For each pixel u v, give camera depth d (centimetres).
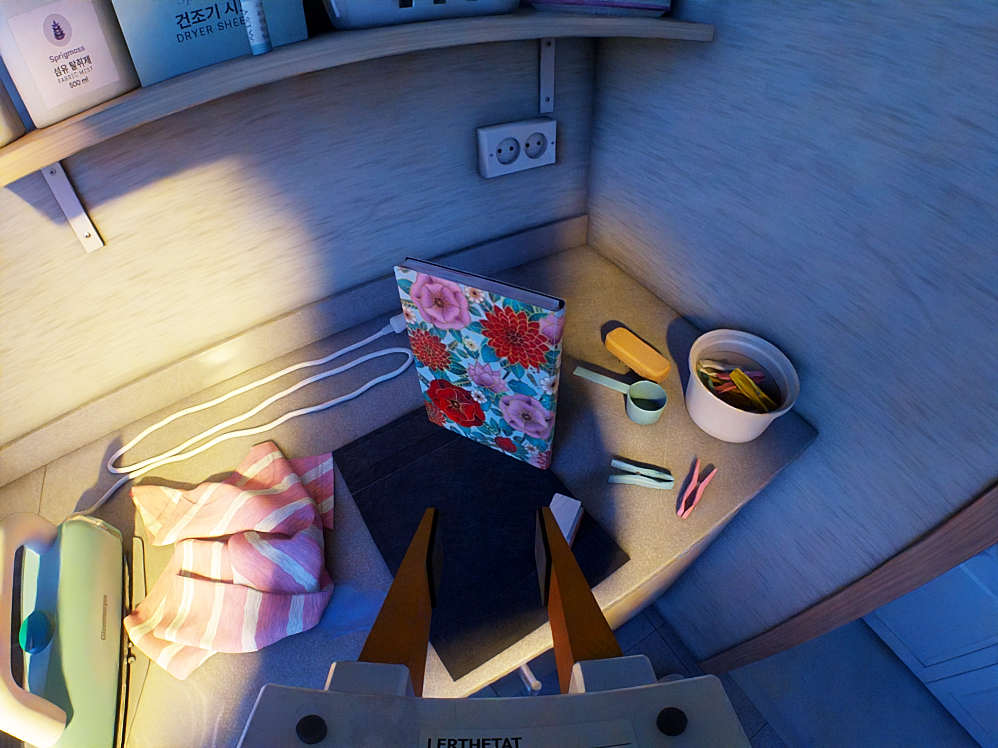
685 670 100.4
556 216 73.7
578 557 40.6
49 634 25.4
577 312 66.0
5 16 15.4
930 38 22.5
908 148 28.6
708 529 42.2
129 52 22.9
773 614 68.7
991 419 29.3
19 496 43.4
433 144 54.6
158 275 45.3
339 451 49.5
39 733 19.7
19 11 15.7
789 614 64.7
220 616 34.6
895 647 92.7
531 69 53.7
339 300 61.0
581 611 12.1
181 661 31.6
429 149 54.8
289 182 47.9
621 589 38.6
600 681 9.3
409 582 13.2
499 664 34.4
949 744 72.5
